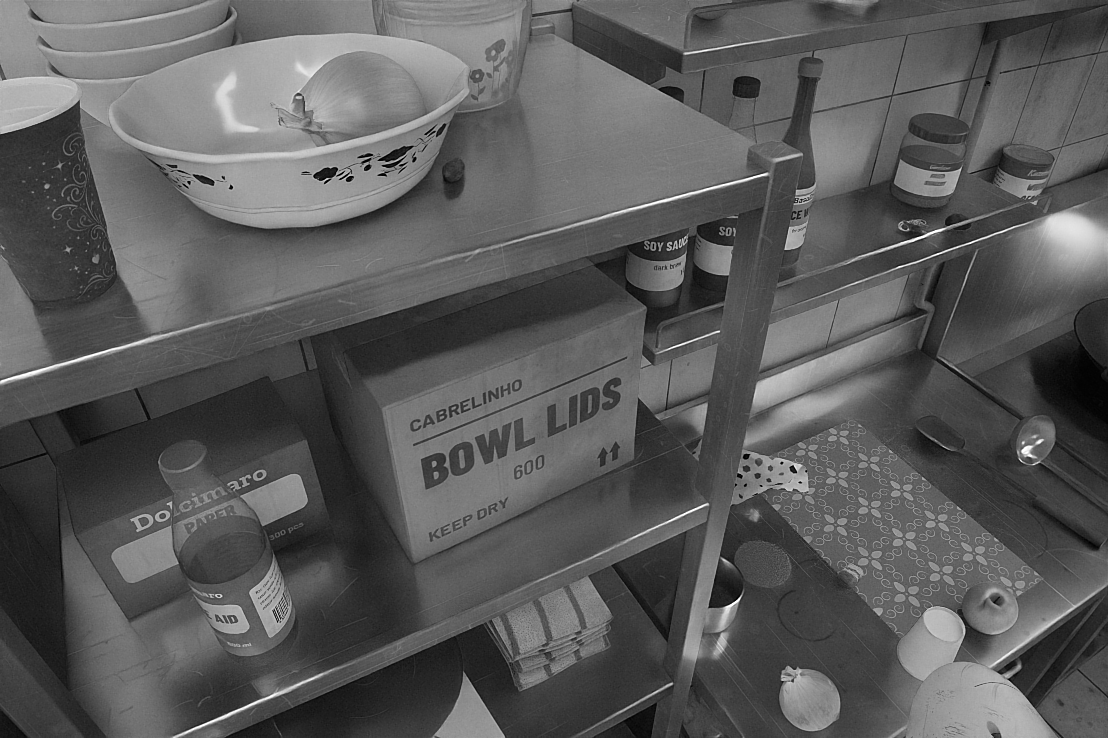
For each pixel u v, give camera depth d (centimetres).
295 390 92.1
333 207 46.3
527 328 67.8
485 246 47.4
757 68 108.3
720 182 54.1
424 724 95.6
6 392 37.9
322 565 72.5
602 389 73.4
